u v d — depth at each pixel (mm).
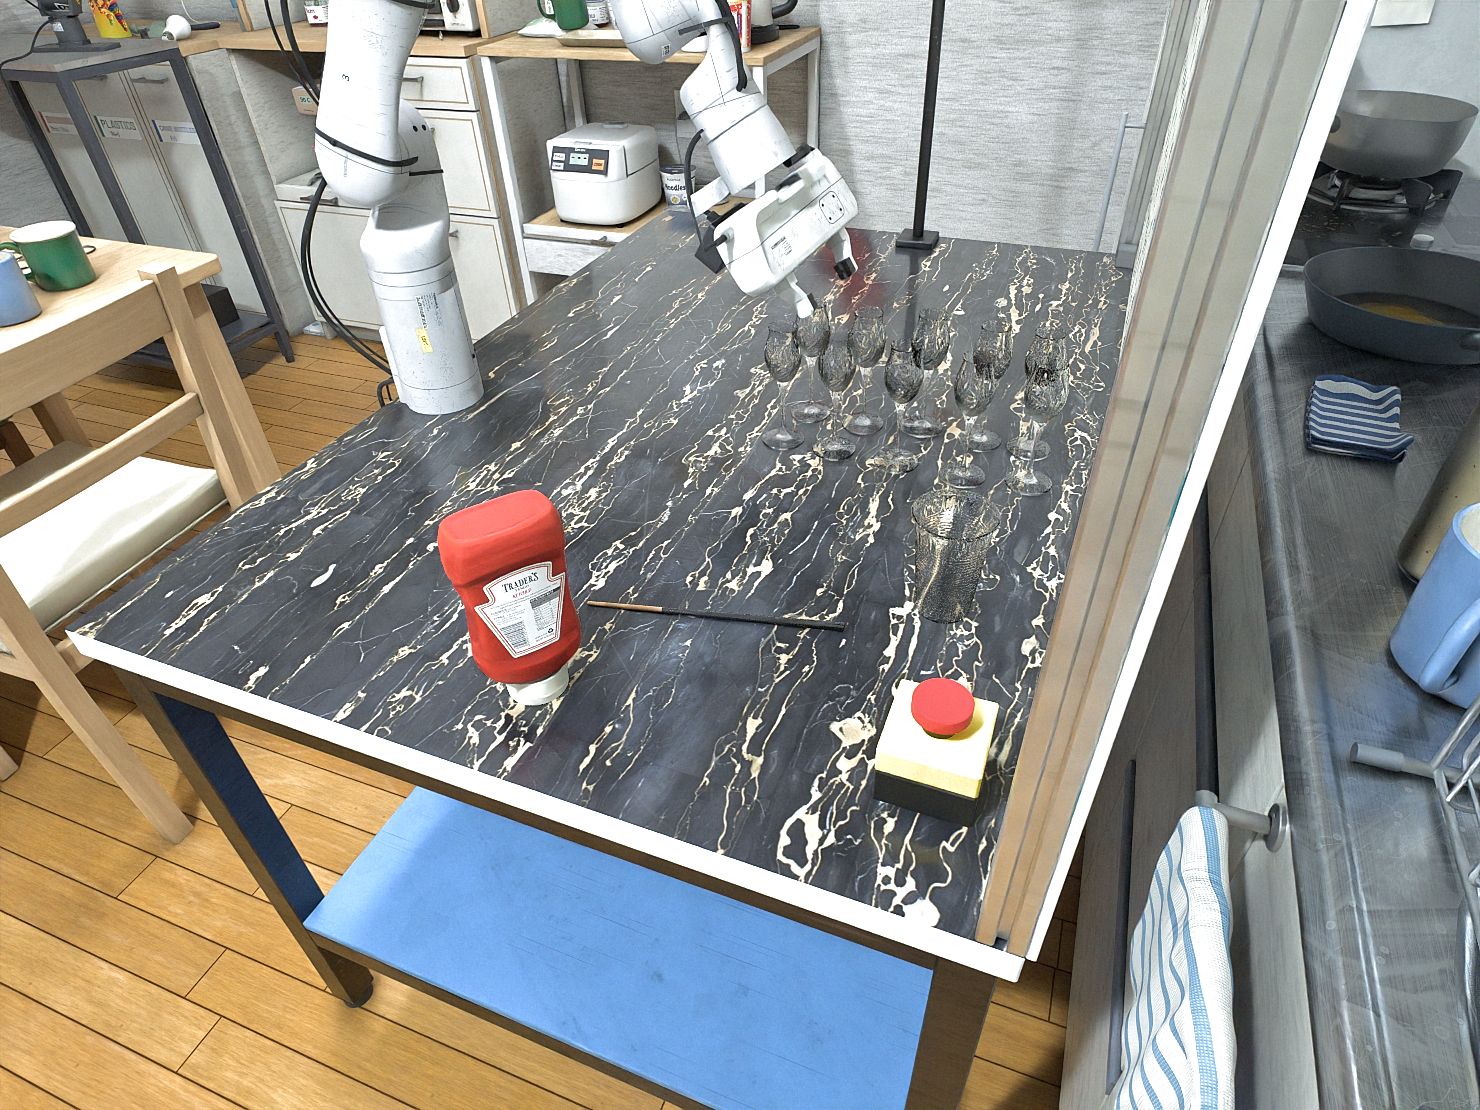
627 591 787
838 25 2197
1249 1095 434
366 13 777
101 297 1407
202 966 1261
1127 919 848
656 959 1011
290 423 2500
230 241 2782
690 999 974
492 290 2549
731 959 1008
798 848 578
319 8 2462
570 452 975
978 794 570
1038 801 442
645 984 989
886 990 975
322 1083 1134
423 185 944
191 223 2797
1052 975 1213
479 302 2592
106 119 2668
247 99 2489
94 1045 1180
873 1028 944
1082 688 388
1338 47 225
